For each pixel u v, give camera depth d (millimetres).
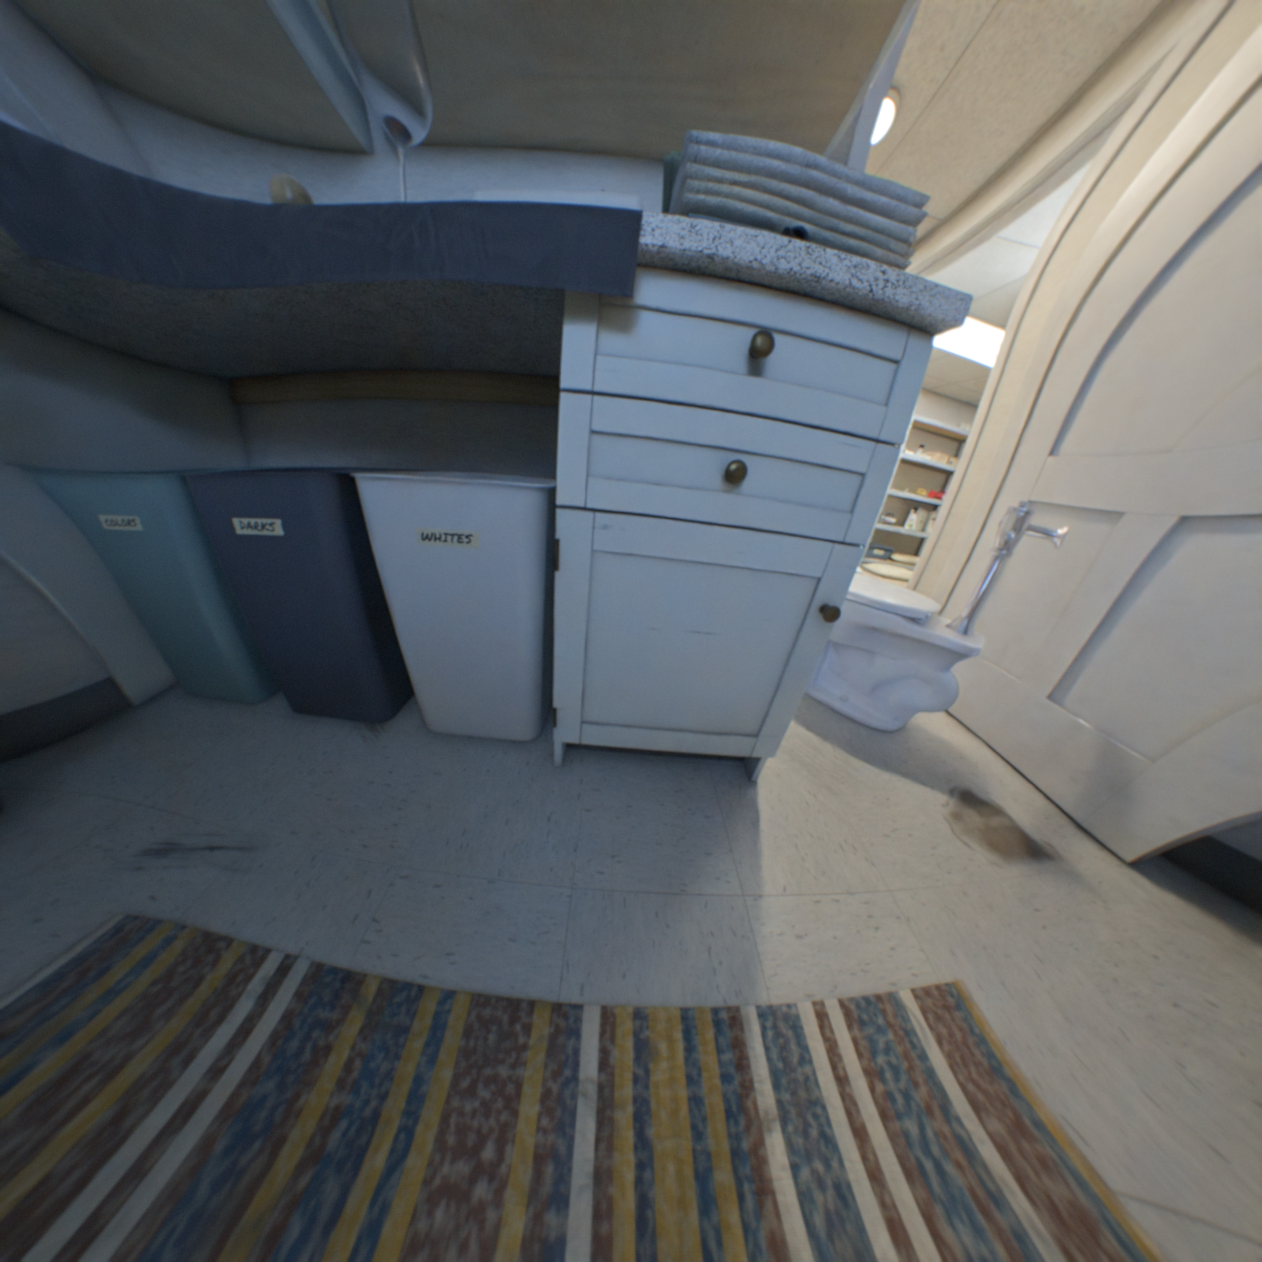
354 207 270
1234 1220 284
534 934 454
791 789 752
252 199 626
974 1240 243
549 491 557
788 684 608
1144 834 557
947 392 3152
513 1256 215
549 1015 367
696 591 533
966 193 1078
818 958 448
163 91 557
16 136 258
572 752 792
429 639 654
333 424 899
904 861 598
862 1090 307
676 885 541
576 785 708
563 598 533
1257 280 528
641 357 386
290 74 494
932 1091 305
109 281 358
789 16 393
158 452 672
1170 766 537
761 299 346
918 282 301
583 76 464
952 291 301
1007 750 885
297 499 516
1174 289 589
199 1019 293
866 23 394
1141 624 602
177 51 510
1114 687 643
